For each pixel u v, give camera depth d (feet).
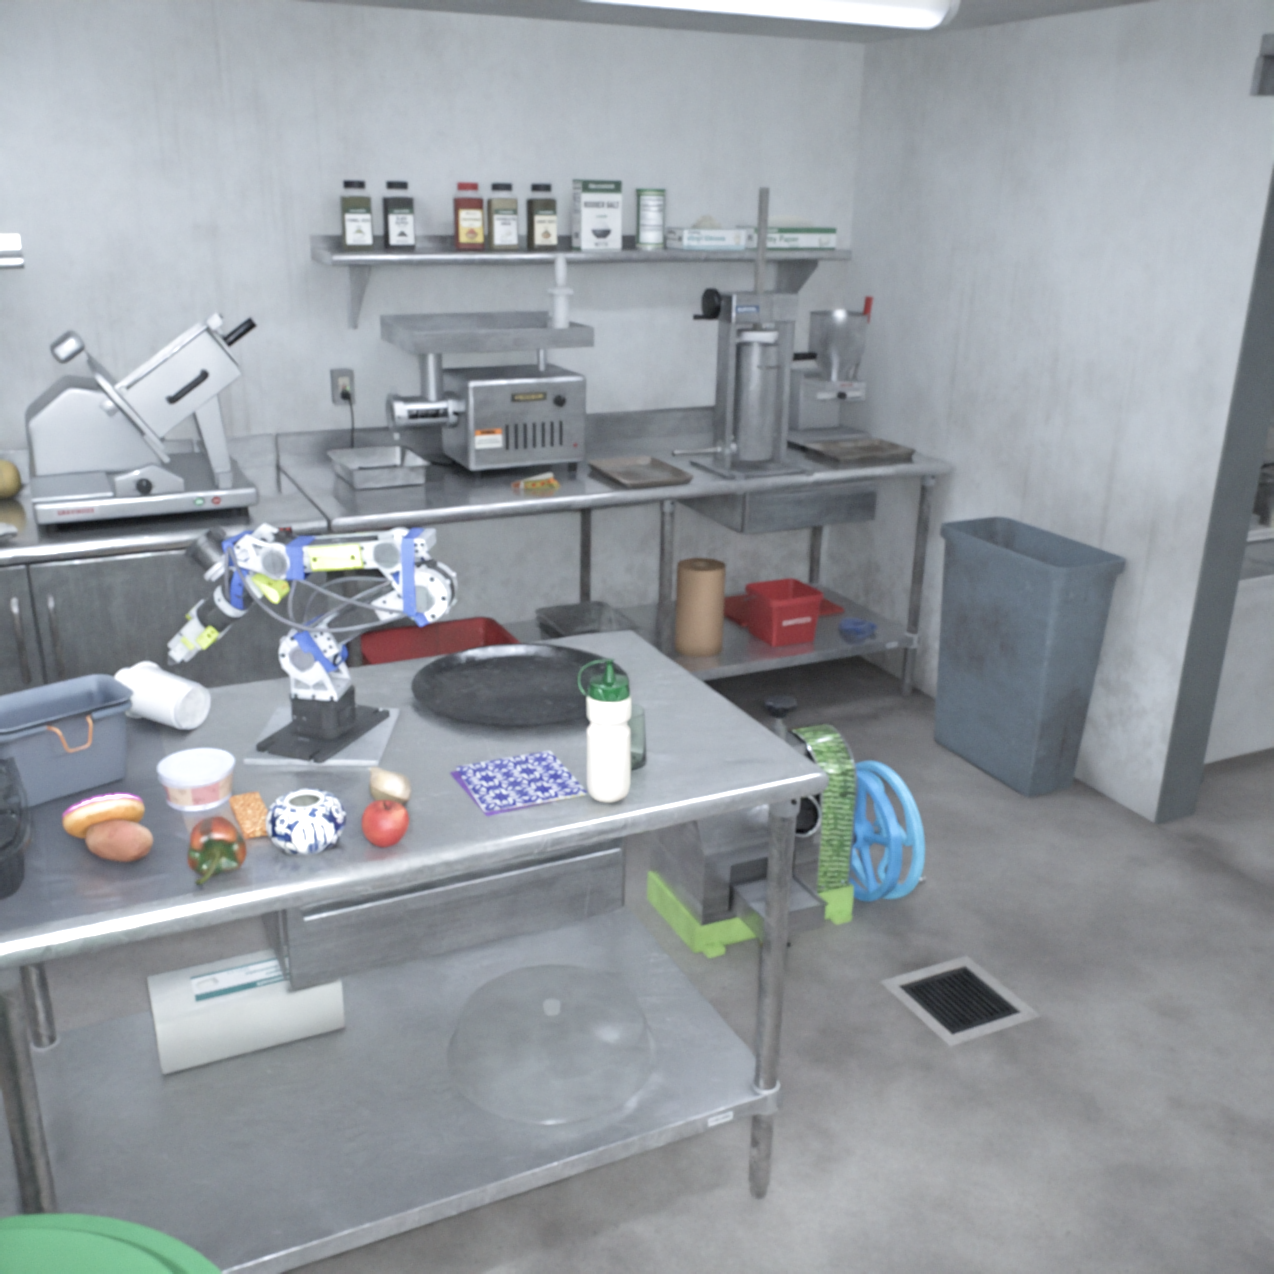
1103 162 11.794
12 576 10.324
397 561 6.328
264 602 11.303
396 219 12.449
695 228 14.006
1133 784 12.486
